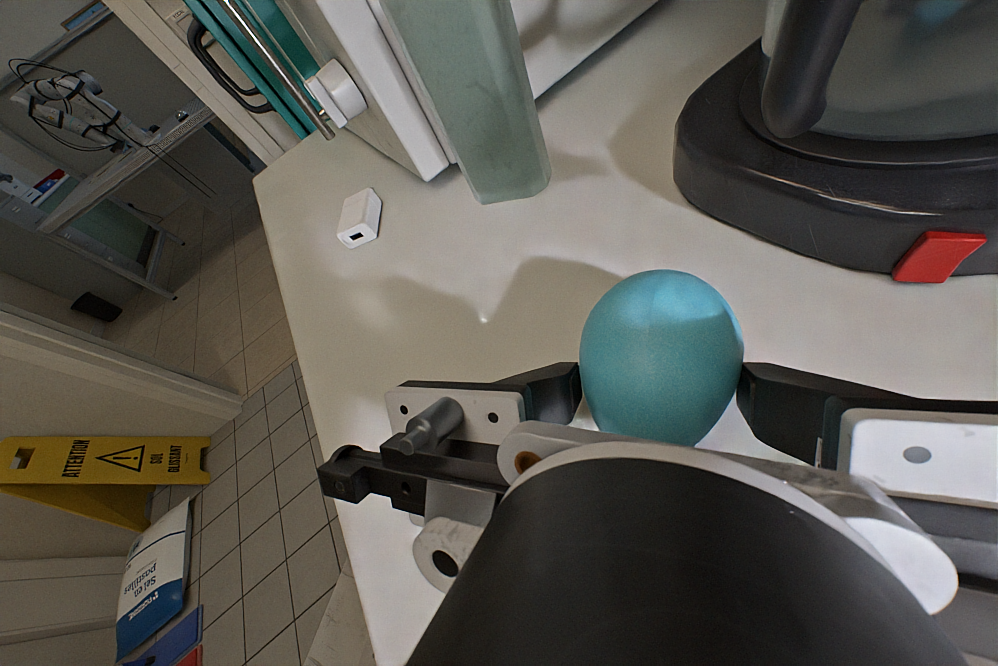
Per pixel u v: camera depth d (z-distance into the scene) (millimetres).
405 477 85
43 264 2904
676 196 209
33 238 2786
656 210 209
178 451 1545
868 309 138
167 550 1303
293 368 1746
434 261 269
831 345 136
